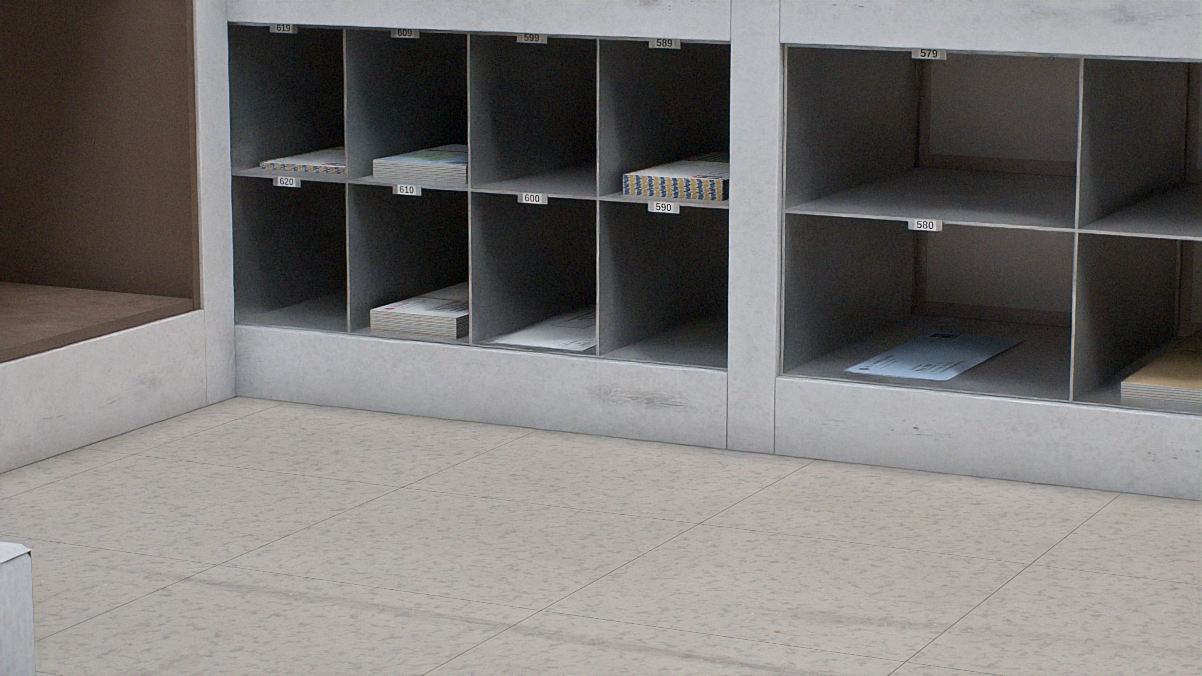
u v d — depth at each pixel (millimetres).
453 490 2565
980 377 2686
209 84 2889
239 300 2986
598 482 2596
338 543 2376
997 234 2979
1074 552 2349
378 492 2557
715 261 3037
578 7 2725
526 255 2949
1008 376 2691
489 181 2860
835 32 2610
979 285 2998
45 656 2054
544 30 2746
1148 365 2672
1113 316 2682
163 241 2907
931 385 2648
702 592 2226
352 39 2874
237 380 2980
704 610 2175
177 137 2878
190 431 2811
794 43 2631
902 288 2996
